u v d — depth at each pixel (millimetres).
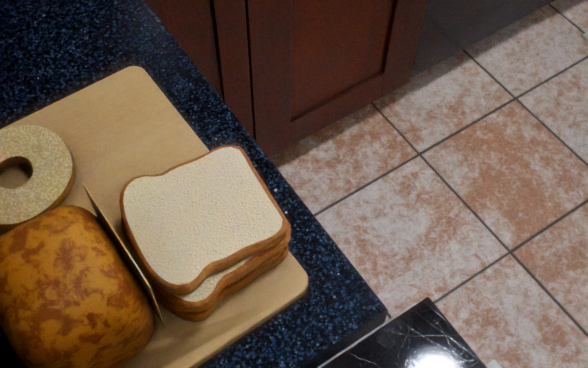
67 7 773
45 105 699
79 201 625
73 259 472
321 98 1605
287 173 1752
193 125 686
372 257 1627
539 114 1858
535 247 1645
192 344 554
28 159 627
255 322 565
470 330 1533
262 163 663
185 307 534
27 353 460
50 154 630
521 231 1667
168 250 541
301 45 1415
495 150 1794
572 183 1741
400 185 1735
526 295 1579
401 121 1843
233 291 575
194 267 533
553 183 1741
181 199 566
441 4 1605
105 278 471
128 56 735
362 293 592
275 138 1599
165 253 540
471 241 1652
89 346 475
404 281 1595
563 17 2053
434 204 1706
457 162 1773
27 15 766
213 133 681
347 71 1585
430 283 1593
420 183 1739
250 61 1348
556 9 2073
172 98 705
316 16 1374
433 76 1928
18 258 470
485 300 1571
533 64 1954
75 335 462
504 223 1679
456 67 1946
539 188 1733
